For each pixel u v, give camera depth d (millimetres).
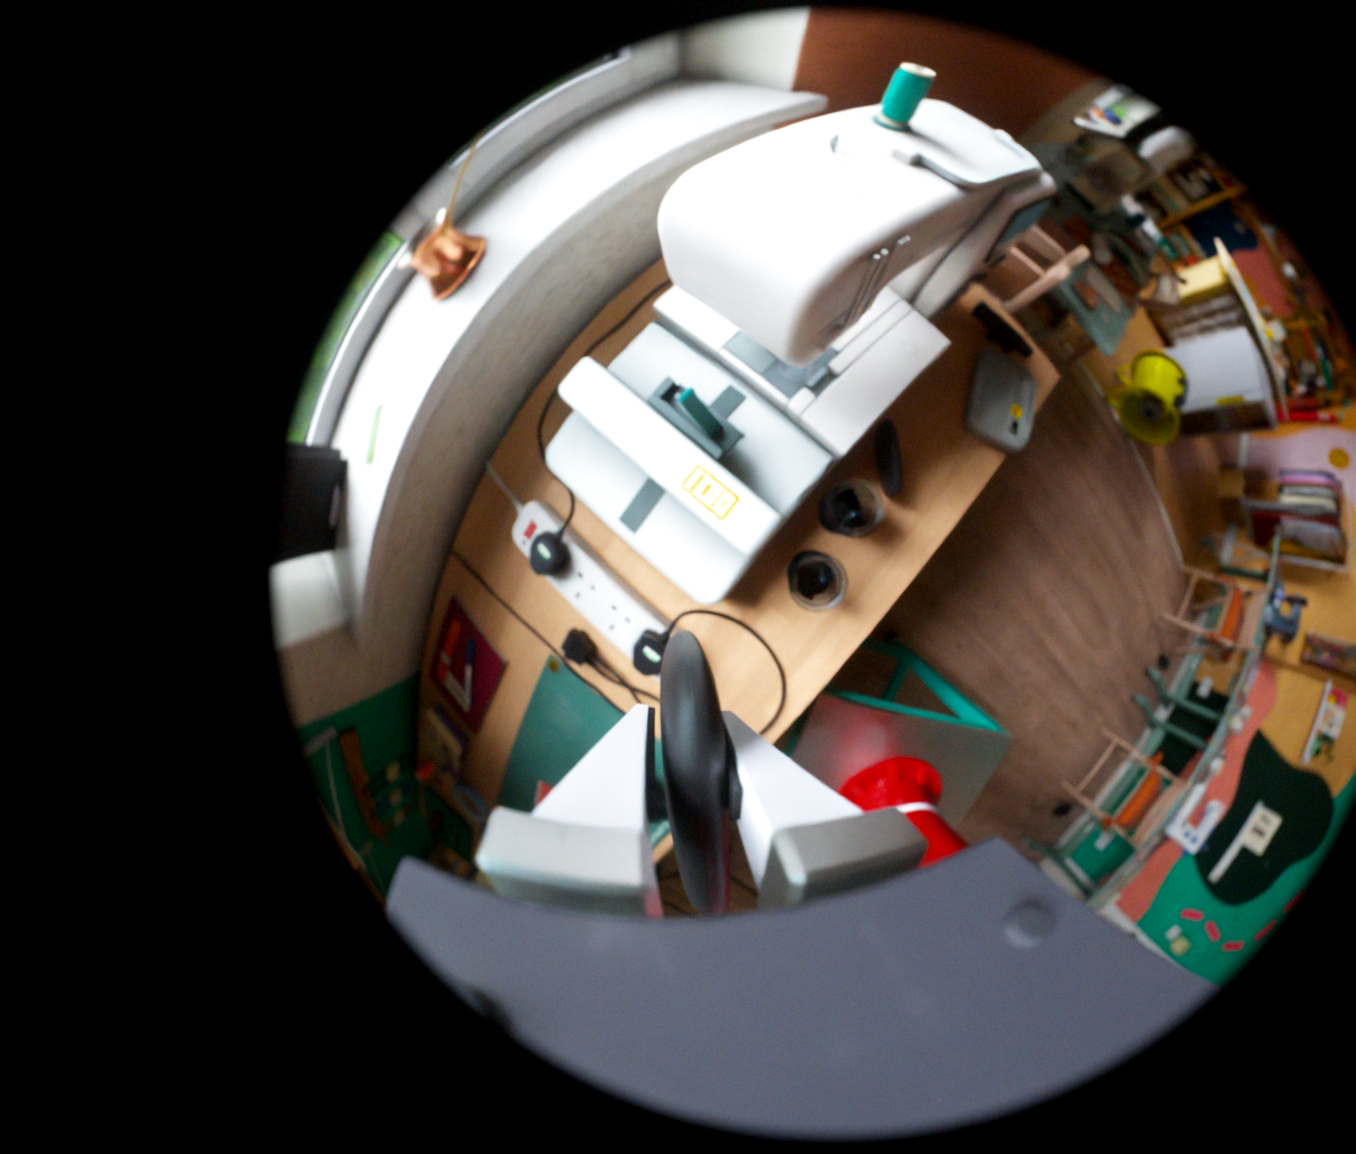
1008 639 1397
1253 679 1088
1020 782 1579
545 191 113
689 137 137
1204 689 1549
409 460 153
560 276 219
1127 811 1212
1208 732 1349
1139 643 1650
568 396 233
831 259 120
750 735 78
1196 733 1441
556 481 344
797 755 501
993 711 1441
